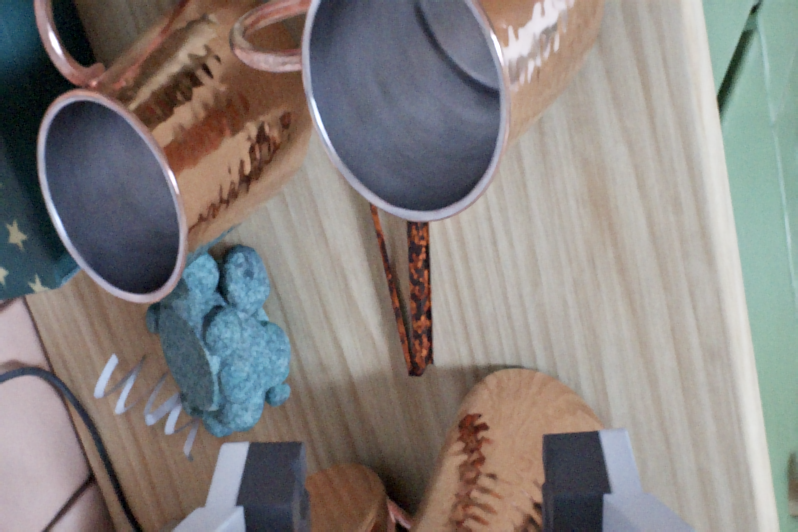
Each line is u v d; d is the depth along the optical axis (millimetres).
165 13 482
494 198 478
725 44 504
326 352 568
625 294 466
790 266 630
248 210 482
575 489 163
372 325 545
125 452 693
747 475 474
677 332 461
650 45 415
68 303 659
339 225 528
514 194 473
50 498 697
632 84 425
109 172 494
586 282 473
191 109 438
